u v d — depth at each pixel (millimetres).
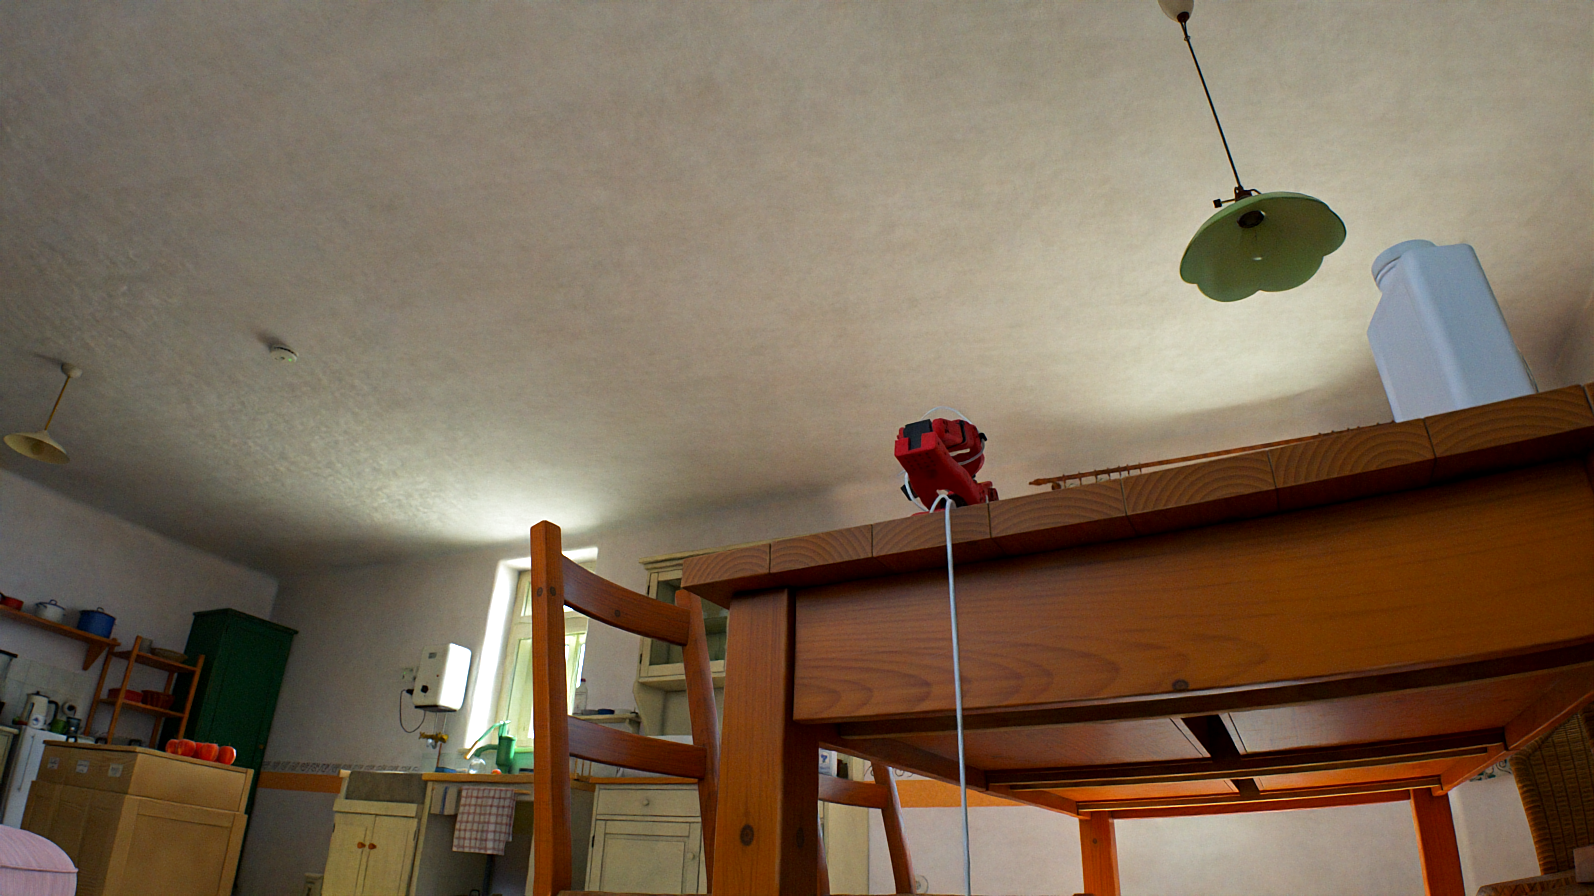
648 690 4314
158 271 2988
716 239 2771
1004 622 682
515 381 3633
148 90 2225
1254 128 2242
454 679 5016
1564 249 2534
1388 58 1988
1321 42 1973
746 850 704
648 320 3193
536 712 1085
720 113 2307
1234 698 714
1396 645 527
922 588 733
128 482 4848
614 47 2123
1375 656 531
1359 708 812
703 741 1351
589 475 4472
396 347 3423
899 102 2249
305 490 4820
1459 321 567
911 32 2053
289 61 2156
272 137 2402
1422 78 2027
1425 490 554
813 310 3097
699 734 1361
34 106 2248
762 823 706
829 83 2203
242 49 2114
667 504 4785
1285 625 570
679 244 2800
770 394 3648
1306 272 1396
